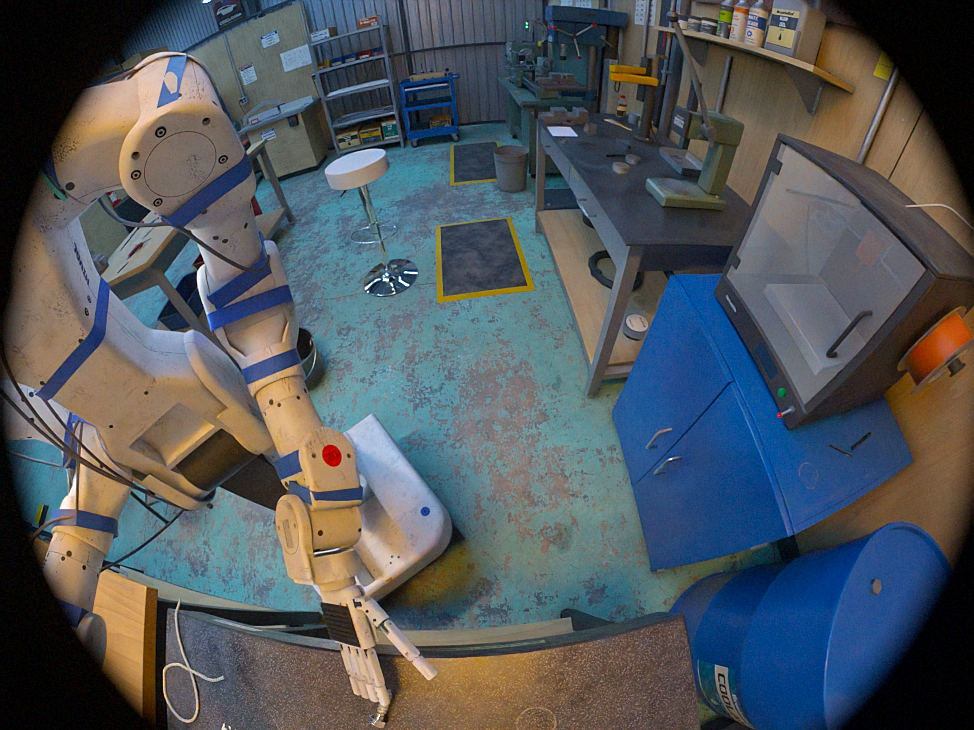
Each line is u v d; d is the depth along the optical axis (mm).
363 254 2432
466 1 2678
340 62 2782
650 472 1136
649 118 1348
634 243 898
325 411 1662
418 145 3847
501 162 2630
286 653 354
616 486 1390
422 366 1801
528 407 1636
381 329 1969
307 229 2771
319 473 380
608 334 1265
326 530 369
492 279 2156
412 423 1611
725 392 690
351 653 336
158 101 127
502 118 4096
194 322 1599
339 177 1473
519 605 1133
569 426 1568
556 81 1866
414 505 1021
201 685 286
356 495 408
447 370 1779
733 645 590
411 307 2060
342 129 3716
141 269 1177
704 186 1012
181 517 1285
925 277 230
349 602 343
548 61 2244
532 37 2933
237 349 403
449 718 314
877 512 600
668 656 346
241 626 406
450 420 1613
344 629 334
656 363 1038
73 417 225
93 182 123
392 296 2130
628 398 1307
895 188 398
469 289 2111
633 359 1524
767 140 896
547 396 1666
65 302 143
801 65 470
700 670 677
